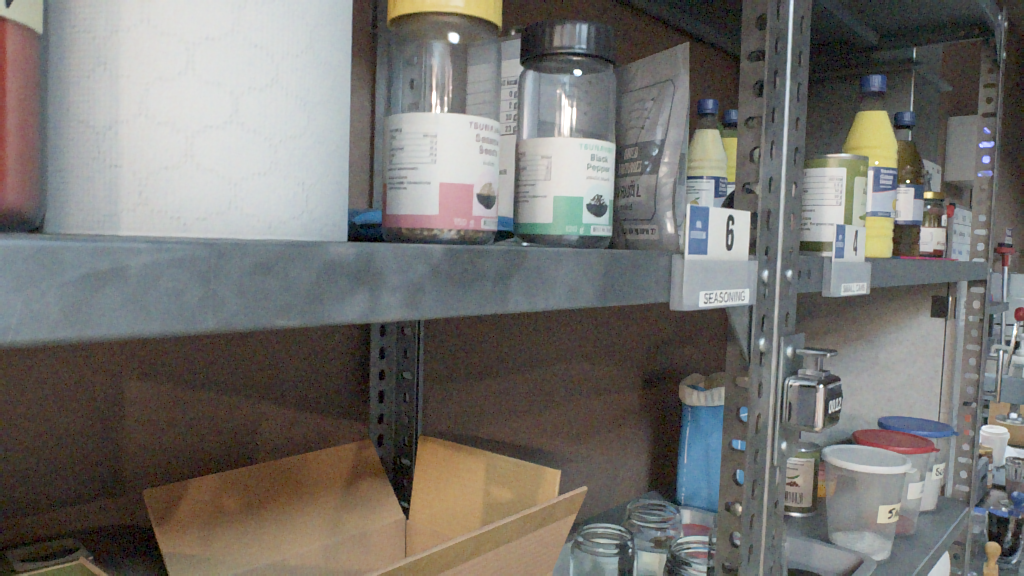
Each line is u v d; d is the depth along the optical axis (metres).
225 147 0.256
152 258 0.219
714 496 1.173
